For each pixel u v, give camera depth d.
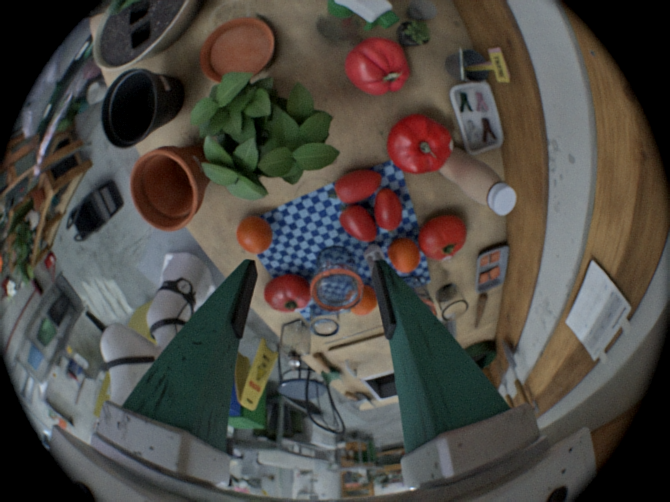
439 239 0.438
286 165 0.252
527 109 0.241
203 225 0.464
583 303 0.232
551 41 0.109
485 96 0.319
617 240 0.141
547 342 0.411
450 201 0.454
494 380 0.849
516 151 0.331
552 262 0.354
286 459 1.941
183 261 0.622
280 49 0.284
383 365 0.778
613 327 0.153
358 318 0.643
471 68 0.274
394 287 0.083
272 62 0.297
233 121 0.230
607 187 0.139
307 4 0.234
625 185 0.103
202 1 0.195
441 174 0.421
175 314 0.510
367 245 0.508
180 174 0.389
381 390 1.049
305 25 0.260
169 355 0.053
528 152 0.296
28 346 0.880
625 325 0.124
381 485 5.564
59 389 1.153
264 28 0.247
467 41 0.260
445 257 0.473
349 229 0.431
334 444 3.015
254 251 0.429
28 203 0.509
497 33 0.184
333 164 0.409
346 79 0.322
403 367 0.064
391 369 0.830
